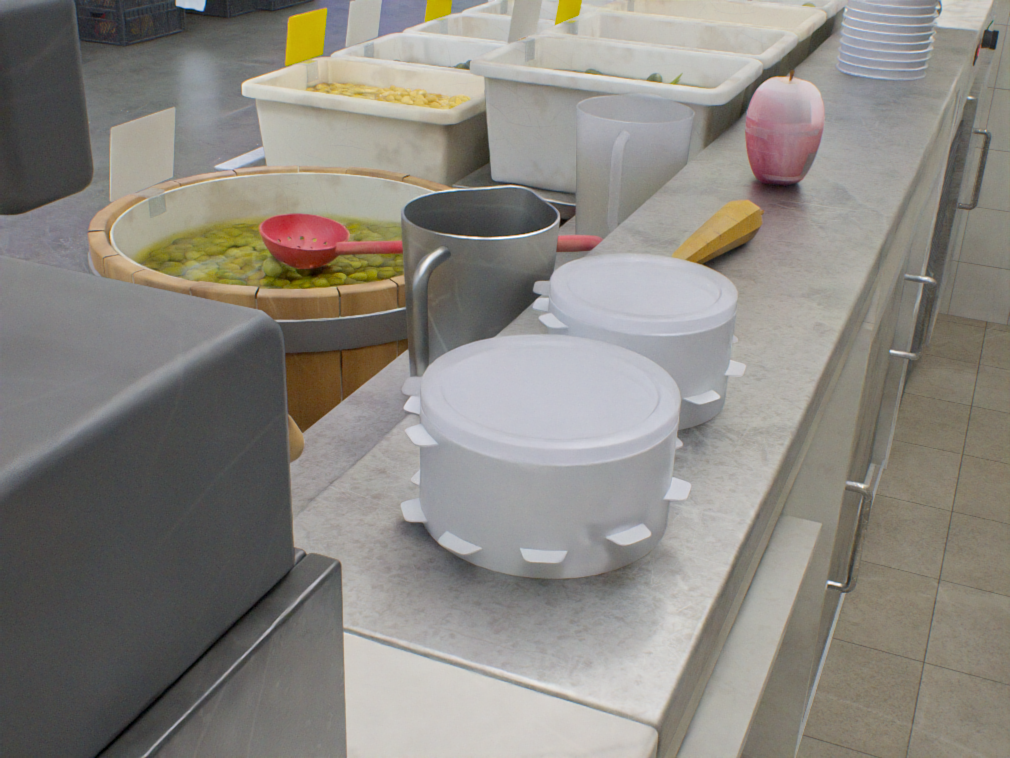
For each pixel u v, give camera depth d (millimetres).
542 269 877
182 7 6413
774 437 670
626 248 939
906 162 1194
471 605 523
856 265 923
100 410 266
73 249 3464
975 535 2271
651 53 1466
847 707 1827
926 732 1783
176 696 309
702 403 661
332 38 6447
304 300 1072
